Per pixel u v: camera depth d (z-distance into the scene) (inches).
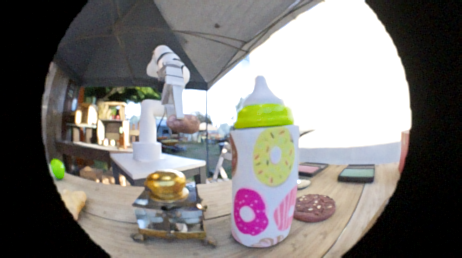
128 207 5.58
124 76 78.15
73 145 32.68
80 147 35.51
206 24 51.06
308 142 30.59
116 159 15.65
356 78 17.69
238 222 4.07
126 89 215.69
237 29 49.96
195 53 76.27
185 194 5.33
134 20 46.98
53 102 21.56
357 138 17.84
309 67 29.66
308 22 26.22
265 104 4.44
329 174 10.61
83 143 47.23
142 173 11.65
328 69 24.35
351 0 8.76
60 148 25.36
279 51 39.30
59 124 29.76
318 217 4.20
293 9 28.97
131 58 66.81
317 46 25.93
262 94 4.91
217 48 66.23
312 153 28.98
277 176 3.79
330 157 23.87
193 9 43.70
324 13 20.21
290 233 3.94
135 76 78.00
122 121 65.74
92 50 44.67
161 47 18.23
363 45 13.29
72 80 43.59
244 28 48.48
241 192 4.22
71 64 34.87
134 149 18.69
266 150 3.94
